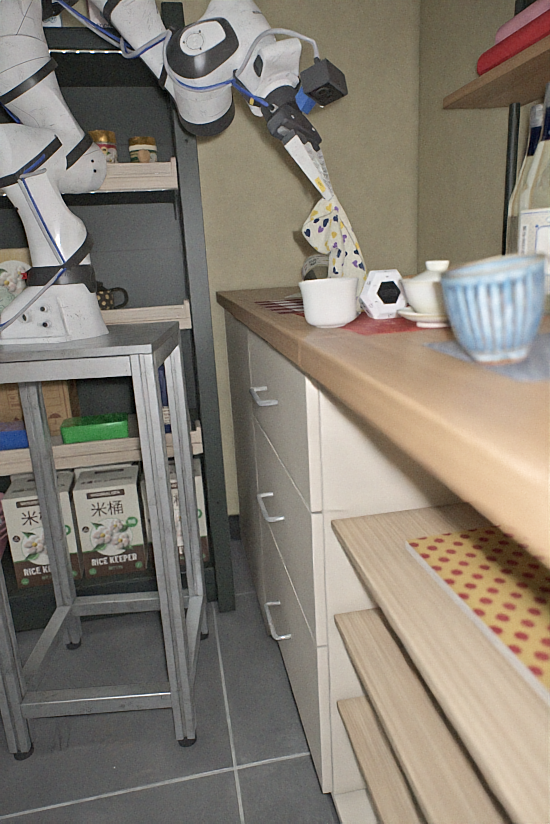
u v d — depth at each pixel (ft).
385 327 2.487
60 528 4.802
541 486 0.820
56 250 3.549
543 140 2.474
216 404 4.957
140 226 5.784
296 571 3.322
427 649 1.837
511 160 4.317
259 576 5.324
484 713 1.577
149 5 3.168
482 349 1.548
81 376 3.301
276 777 3.738
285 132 2.831
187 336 6.143
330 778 3.183
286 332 2.556
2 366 3.270
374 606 2.938
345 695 3.045
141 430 3.392
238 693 4.471
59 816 3.564
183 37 2.855
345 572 2.856
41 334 3.654
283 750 3.937
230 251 6.069
